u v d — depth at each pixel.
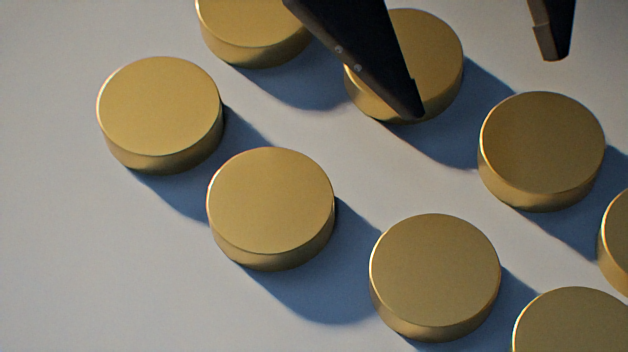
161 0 0.686
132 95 0.636
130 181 0.634
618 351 0.571
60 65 0.666
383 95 0.536
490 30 0.676
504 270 0.611
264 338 0.595
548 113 0.630
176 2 0.685
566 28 0.552
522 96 0.635
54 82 0.662
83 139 0.646
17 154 0.642
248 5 0.661
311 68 0.665
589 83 0.660
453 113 0.652
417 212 0.626
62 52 0.670
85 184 0.634
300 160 0.618
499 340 0.594
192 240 0.619
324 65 0.666
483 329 0.596
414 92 0.532
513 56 0.668
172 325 0.598
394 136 0.646
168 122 0.629
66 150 0.643
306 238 0.599
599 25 0.677
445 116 0.651
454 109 0.653
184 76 0.641
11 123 0.650
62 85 0.661
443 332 0.583
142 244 0.618
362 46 0.521
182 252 0.616
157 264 0.613
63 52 0.670
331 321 0.599
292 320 0.599
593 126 0.626
